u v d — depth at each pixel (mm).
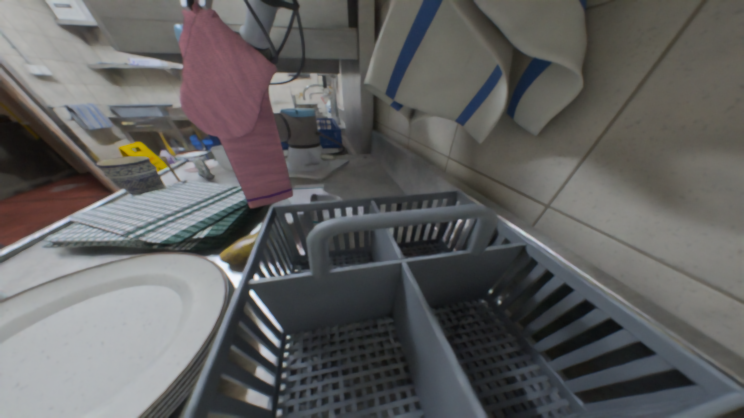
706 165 122
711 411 80
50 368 164
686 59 123
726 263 120
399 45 213
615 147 159
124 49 554
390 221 118
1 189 1995
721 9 111
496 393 161
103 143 1933
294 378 169
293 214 234
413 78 243
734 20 108
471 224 241
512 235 186
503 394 170
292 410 161
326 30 606
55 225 364
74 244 310
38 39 1578
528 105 198
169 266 246
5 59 1394
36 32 1573
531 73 186
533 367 177
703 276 128
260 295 147
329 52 640
